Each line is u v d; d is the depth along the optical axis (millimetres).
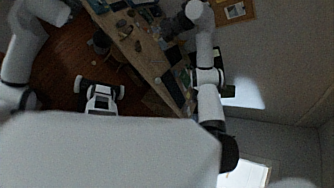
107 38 849
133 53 535
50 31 426
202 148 78
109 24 391
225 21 507
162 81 736
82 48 746
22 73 64
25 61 65
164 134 70
